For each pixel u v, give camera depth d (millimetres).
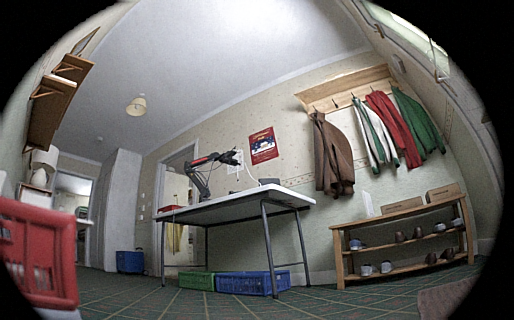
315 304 833
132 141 3468
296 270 1620
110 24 997
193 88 2434
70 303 190
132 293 1158
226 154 1790
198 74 2204
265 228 1263
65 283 202
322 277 1468
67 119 2536
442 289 481
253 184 2138
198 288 1529
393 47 1039
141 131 3218
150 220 3124
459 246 876
